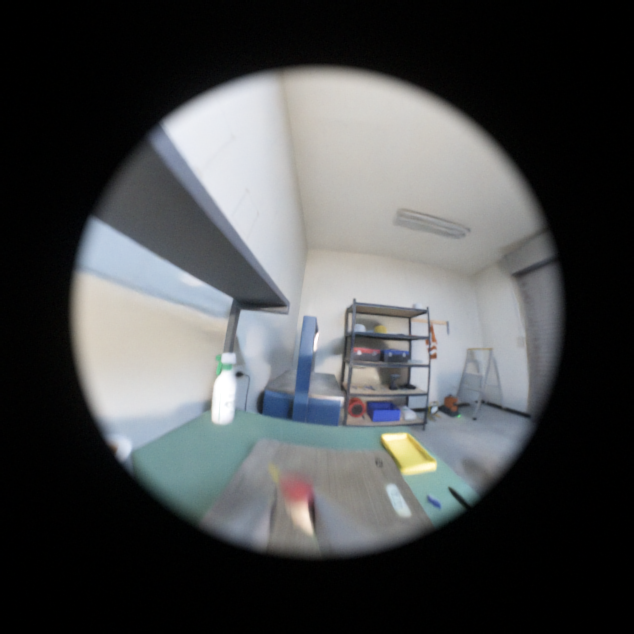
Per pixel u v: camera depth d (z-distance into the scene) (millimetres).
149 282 234
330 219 1885
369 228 1947
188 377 362
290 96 552
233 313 492
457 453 844
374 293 2415
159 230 126
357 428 409
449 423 1405
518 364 1308
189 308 368
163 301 278
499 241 1388
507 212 957
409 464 227
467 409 1693
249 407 786
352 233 2113
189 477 140
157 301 261
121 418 151
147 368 232
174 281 305
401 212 1460
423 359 2104
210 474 163
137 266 200
